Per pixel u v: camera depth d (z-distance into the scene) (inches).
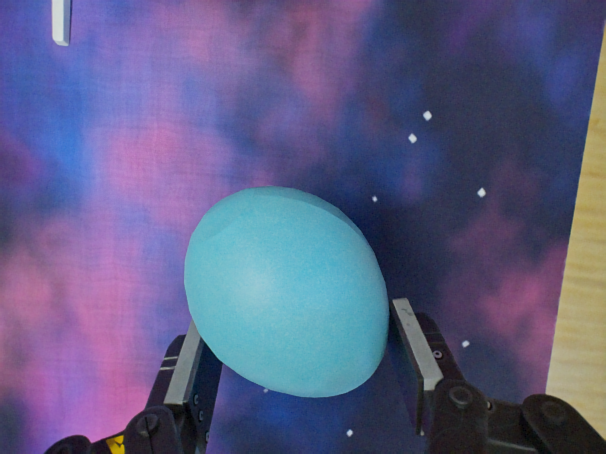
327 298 3.81
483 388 10.90
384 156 9.97
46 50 9.47
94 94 9.63
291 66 9.62
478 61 9.69
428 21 9.54
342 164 9.98
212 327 4.01
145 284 10.31
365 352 4.29
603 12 9.58
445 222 10.23
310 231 3.95
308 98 9.74
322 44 9.57
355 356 4.18
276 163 9.94
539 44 9.66
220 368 5.39
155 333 10.51
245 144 9.86
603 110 9.96
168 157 9.87
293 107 9.76
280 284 3.71
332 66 9.64
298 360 3.91
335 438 11.03
